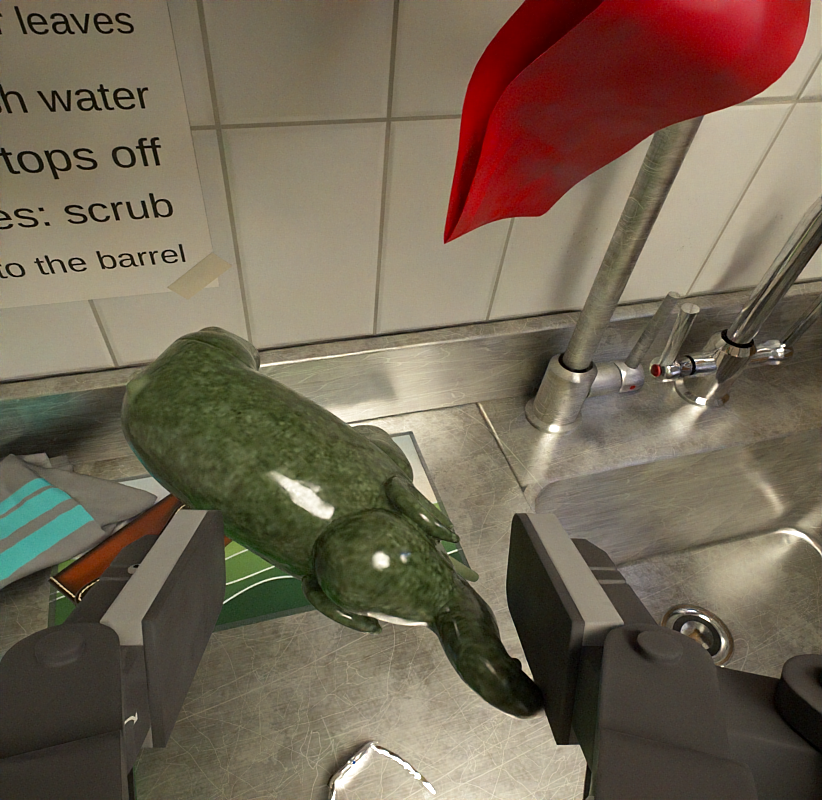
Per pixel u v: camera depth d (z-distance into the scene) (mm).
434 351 551
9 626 444
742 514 782
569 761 409
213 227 423
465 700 431
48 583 468
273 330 509
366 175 423
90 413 499
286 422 123
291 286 479
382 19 351
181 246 425
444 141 419
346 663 442
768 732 71
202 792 383
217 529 114
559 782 400
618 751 56
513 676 96
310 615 465
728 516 774
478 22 365
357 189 429
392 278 500
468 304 545
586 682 83
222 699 420
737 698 76
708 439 617
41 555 455
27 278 413
